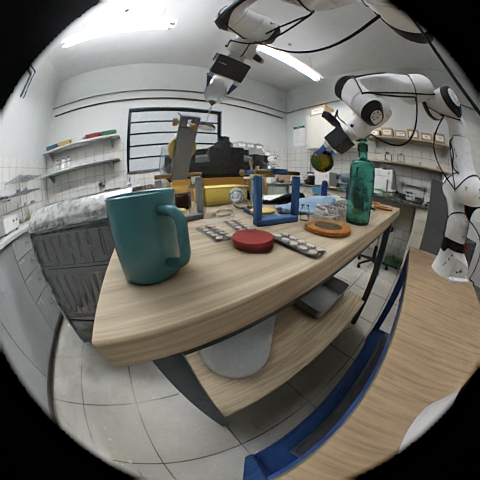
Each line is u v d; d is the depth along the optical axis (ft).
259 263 0.660
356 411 0.303
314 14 1.763
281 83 8.069
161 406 1.445
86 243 1.753
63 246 1.571
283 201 1.956
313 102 7.887
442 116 0.576
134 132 5.877
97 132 4.288
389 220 1.563
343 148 1.639
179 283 0.523
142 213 0.422
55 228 1.476
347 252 0.819
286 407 1.595
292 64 4.598
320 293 3.364
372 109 0.948
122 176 6.032
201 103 6.912
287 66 6.013
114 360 0.265
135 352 0.300
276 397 1.811
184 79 5.921
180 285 0.513
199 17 2.245
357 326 3.048
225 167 3.446
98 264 1.931
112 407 1.010
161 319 0.363
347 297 3.117
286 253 0.740
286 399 1.749
